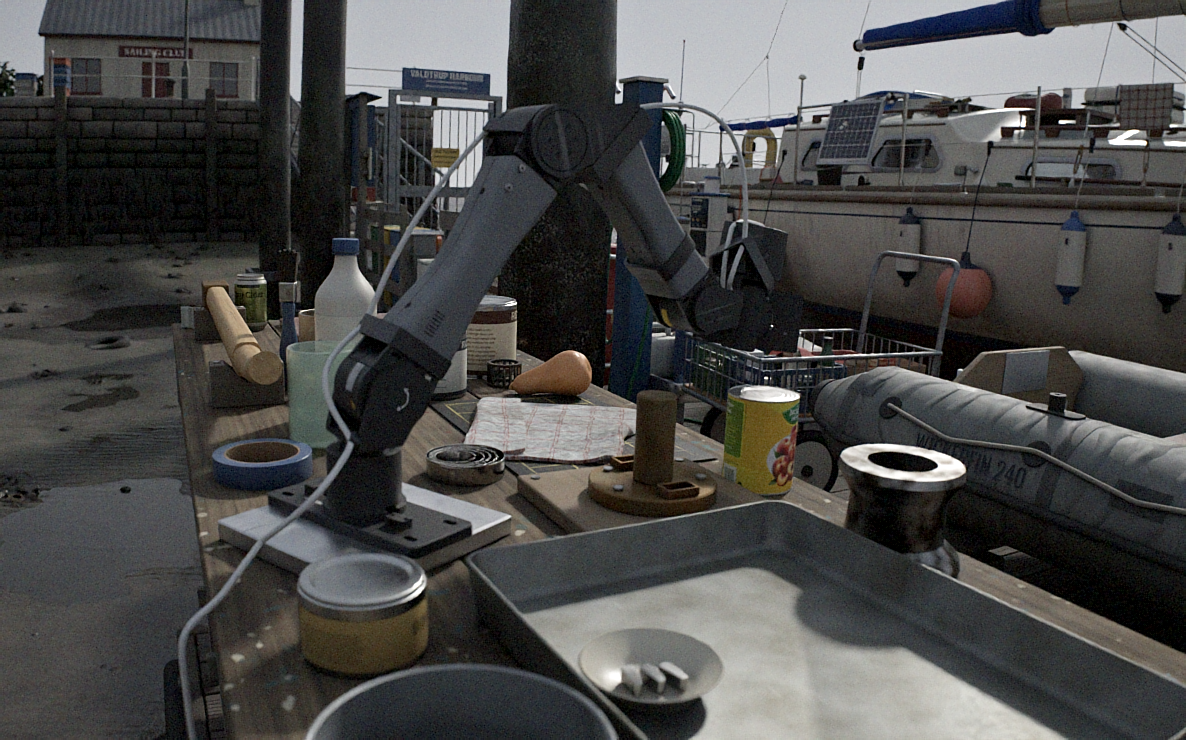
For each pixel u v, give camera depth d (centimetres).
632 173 82.9
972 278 502.8
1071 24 581.9
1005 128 558.9
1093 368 276.8
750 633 60.9
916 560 69.5
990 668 55.8
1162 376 257.3
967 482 204.1
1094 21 566.6
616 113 79.7
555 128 76.3
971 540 226.0
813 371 308.5
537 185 76.8
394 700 42.0
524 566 65.5
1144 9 527.4
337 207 798.9
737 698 52.6
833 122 622.3
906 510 69.4
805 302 704.6
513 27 323.9
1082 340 484.0
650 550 70.8
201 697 181.9
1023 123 580.9
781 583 69.2
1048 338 502.1
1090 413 270.2
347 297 109.8
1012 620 55.8
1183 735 40.4
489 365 136.6
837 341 715.2
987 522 203.0
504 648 58.6
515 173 75.3
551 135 76.1
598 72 321.3
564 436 108.3
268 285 1135.4
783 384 301.7
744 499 84.6
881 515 70.3
